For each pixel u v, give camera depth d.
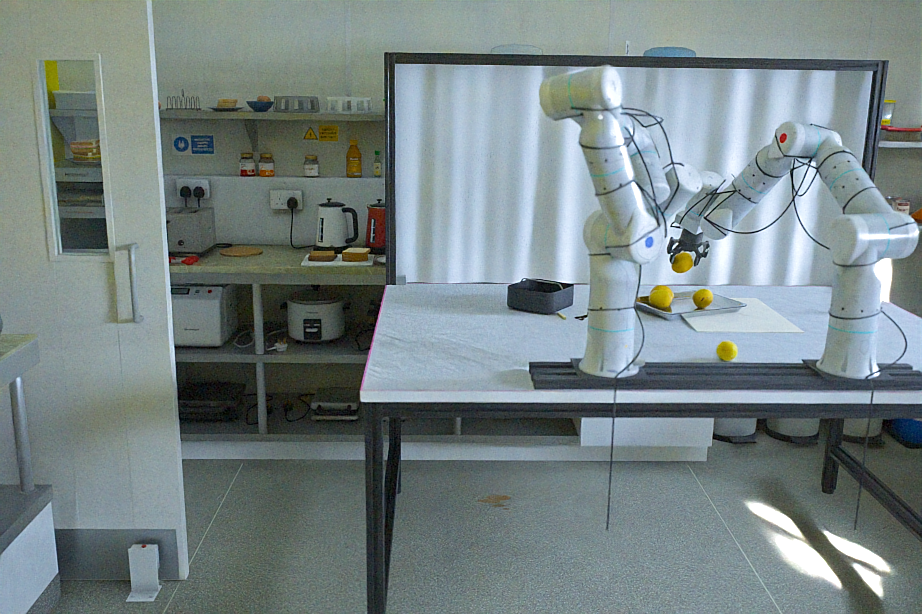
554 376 2.417
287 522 3.543
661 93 3.508
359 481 3.914
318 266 3.862
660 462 4.157
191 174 4.340
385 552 2.884
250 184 4.270
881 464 4.172
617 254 2.319
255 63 4.236
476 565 3.250
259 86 4.262
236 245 4.319
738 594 3.090
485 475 3.992
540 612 2.968
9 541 2.637
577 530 3.515
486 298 3.404
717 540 3.454
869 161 3.538
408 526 3.526
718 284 3.695
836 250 2.406
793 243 3.656
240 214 4.303
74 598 3.007
